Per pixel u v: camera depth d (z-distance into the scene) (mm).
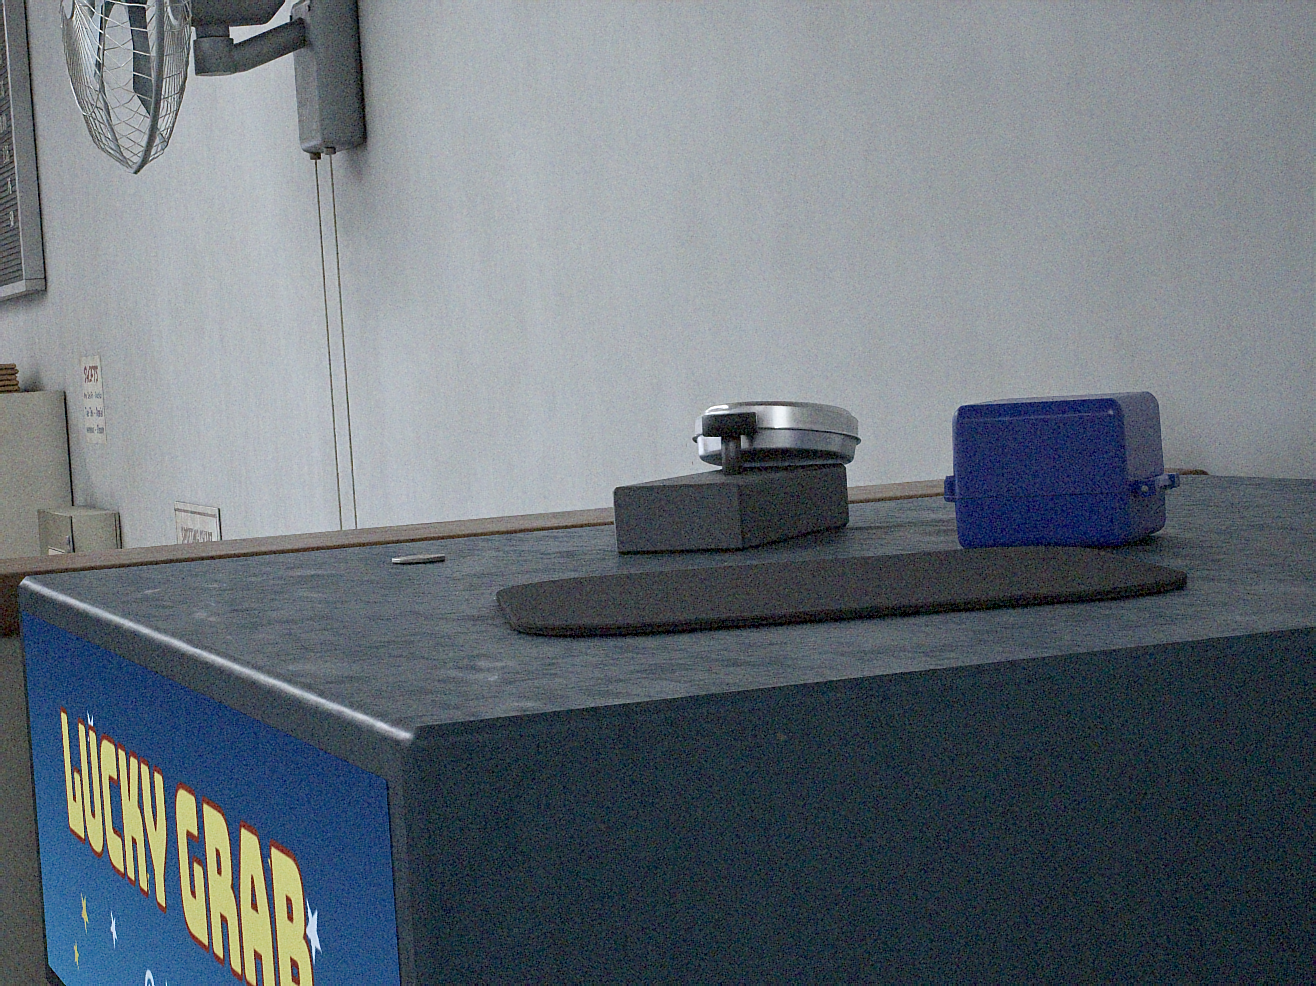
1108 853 788
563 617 946
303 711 819
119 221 4846
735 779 748
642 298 2492
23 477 5508
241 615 1076
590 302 2621
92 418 5256
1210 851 800
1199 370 1642
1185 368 1656
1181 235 1649
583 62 2588
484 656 877
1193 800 797
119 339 4935
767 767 751
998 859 776
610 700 750
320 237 3383
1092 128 1735
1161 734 793
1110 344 1735
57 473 5531
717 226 2316
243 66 3298
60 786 1279
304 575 1258
